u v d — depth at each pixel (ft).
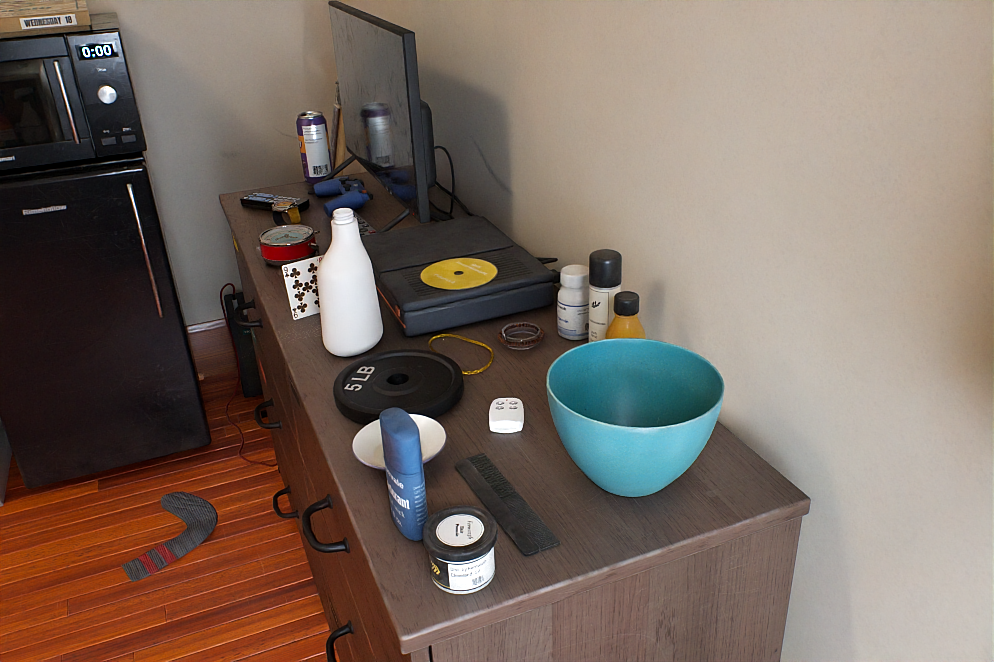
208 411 8.558
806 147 2.743
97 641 5.941
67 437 7.230
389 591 2.624
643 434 2.658
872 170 2.509
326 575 4.892
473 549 2.524
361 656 3.984
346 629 4.090
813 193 2.758
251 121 8.324
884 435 2.694
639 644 2.952
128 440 7.453
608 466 2.784
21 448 7.117
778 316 3.058
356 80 5.618
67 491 7.479
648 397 3.211
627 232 3.949
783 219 2.921
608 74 3.803
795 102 2.746
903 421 2.607
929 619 2.683
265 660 5.735
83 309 6.846
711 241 3.343
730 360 3.396
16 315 6.668
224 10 7.829
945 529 2.543
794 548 3.071
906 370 2.552
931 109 2.275
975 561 2.464
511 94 4.855
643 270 3.887
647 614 2.900
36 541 6.904
